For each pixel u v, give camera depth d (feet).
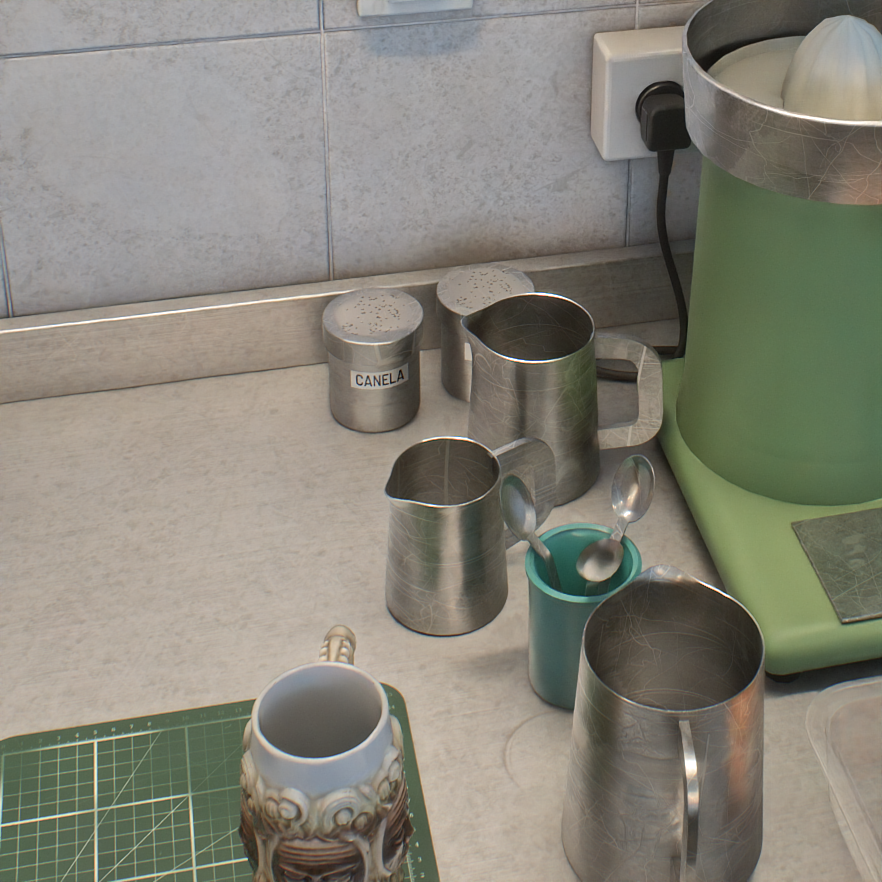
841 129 3.571
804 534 3.912
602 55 4.390
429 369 4.606
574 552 3.711
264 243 4.494
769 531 3.931
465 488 3.936
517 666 3.747
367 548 4.033
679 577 3.358
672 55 4.394
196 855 3.306
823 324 3.830
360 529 4.085
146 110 4.261
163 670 3.701
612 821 3.189
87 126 4.240
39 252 4.347
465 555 3.741
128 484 4.186
